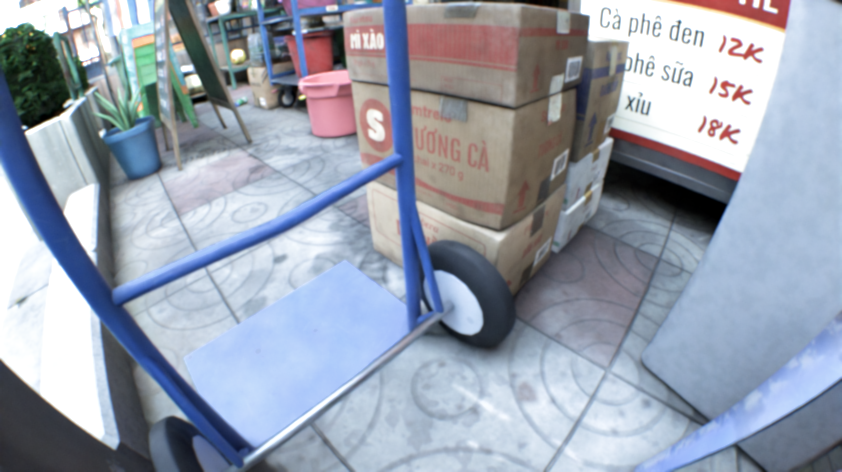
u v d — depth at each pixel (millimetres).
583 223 841
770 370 293
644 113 759
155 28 1246
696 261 714
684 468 351
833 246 206
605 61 552
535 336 588
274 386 512
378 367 439
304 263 781
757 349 309
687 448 269
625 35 697
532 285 694
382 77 513
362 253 804
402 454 429
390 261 777
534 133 446
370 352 569
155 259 809
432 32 404
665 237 801
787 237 255
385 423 470
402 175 413
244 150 1438
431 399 501
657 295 639
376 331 606
